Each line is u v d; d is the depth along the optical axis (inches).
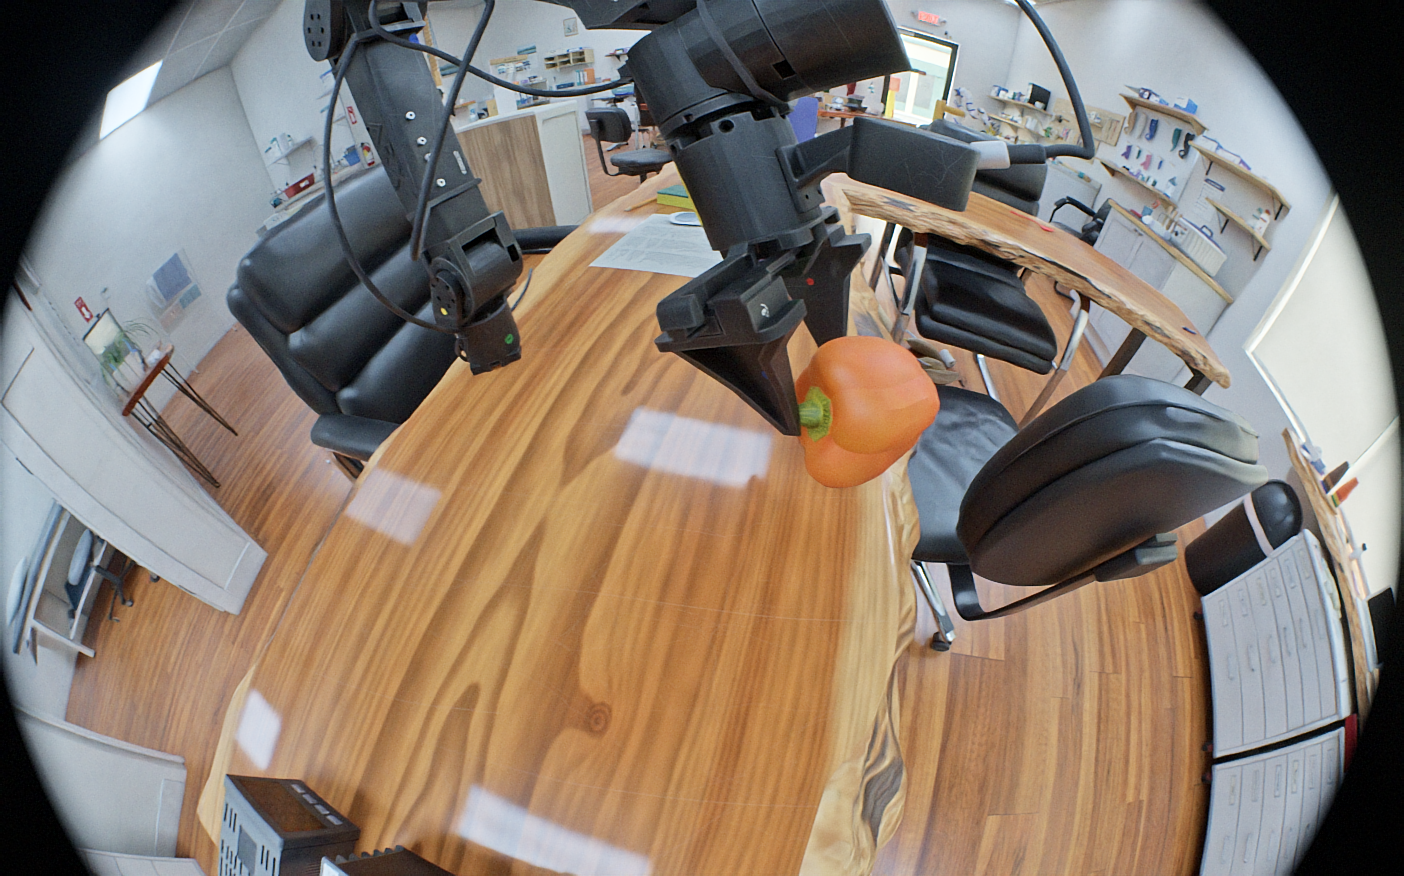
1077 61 50.64
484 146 61.20
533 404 13.62
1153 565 10.20
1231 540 27.09
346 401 21.06
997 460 13.96
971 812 26.57
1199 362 20.69
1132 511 9.20
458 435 12.99
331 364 18.96
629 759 7.82
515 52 157.30
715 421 12.94
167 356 31.78
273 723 7.18
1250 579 21.18
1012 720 31.04
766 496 11.41
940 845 25.27
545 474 11.97
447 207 9.18
